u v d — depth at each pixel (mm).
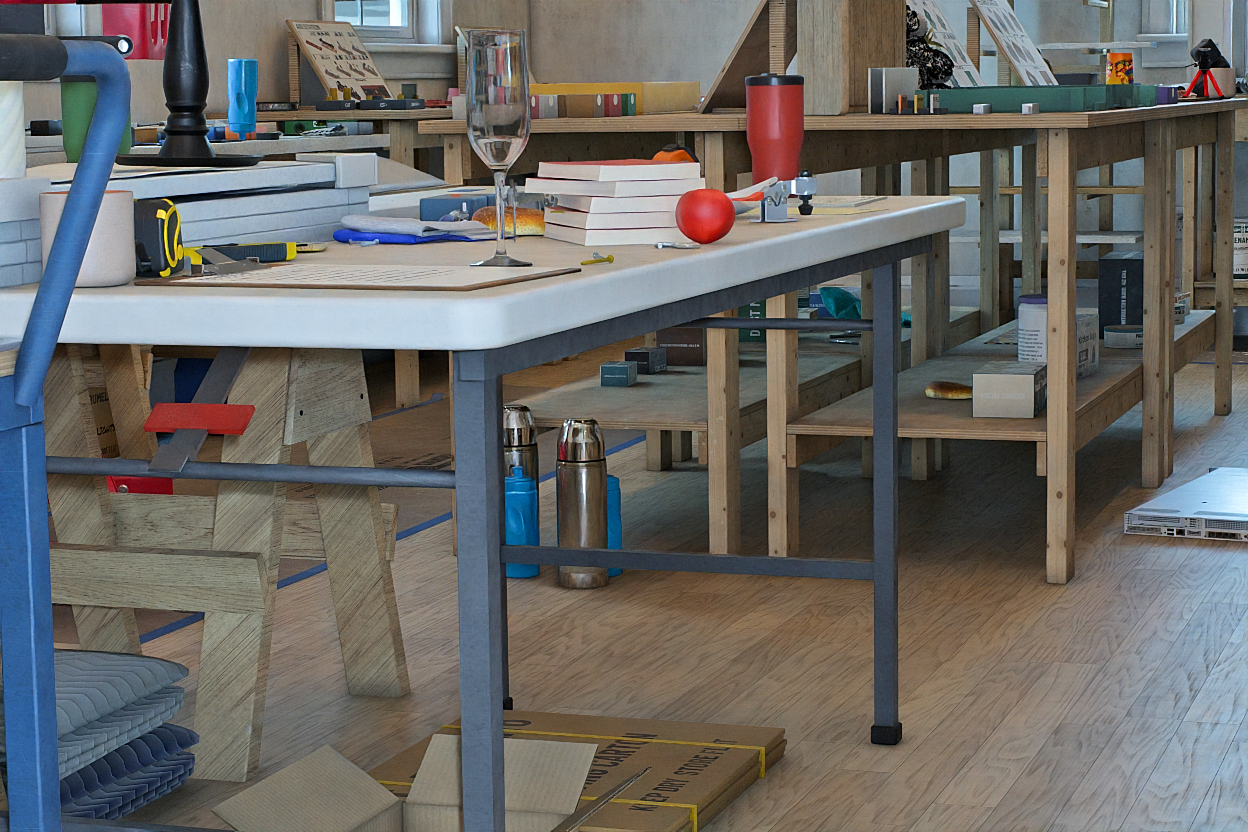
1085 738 3778
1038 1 9697
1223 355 7308
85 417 4084
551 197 3255
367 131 7480
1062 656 4315
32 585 2012
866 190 6190
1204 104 6345
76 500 4139
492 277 2282
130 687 3450
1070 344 4898
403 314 2128
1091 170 9707
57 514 4162
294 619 4715
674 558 3838
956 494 6013
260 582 3627
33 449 2008
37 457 2013
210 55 7902
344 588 4047
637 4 10198
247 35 8121
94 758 3327
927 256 6169
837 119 4932
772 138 3794
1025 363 5277
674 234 2799
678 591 4919
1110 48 9182
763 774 3593
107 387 6416
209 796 3541
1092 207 9722
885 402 3704
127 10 4932
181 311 2194
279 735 3870
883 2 5410
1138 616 4624
